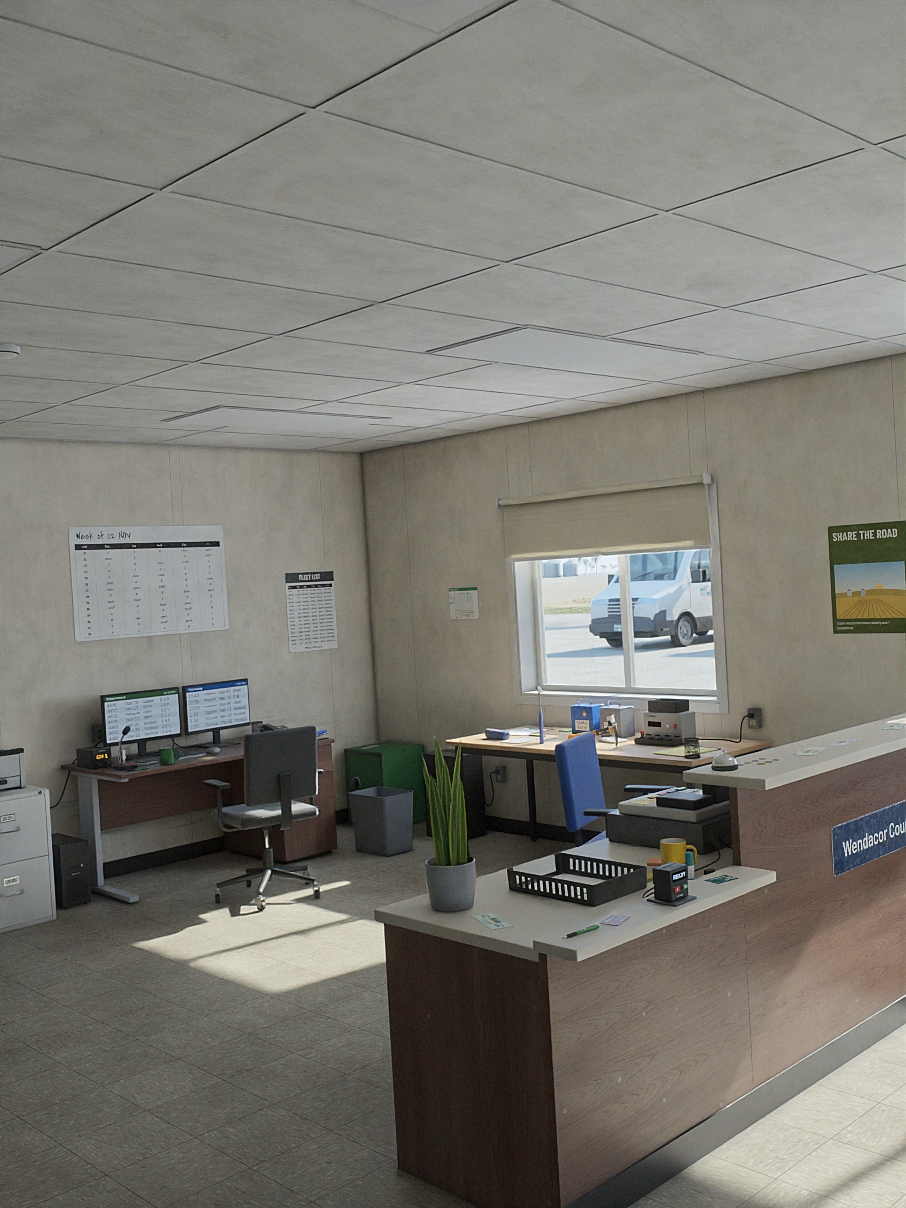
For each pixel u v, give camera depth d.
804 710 6.358
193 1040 4.596
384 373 5.597
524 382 6.091
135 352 4.793
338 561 8.691
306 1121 3.841
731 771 3.736
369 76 2.318
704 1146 3.465
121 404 6.053
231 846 7.829
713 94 2.504
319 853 7.642
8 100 2.333
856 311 4.804
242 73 2.272
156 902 6.706
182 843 7.731
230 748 7.476
